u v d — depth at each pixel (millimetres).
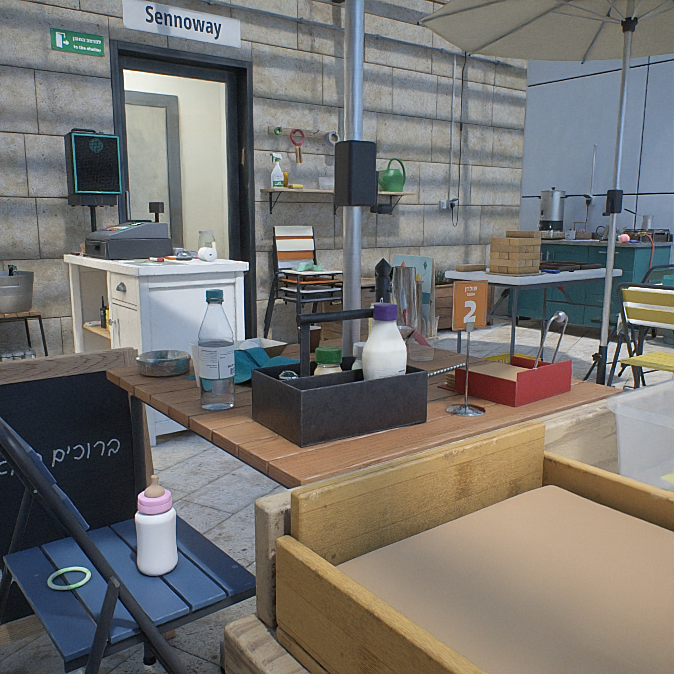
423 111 6206
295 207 5518
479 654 232
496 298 7241
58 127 4333
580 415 432
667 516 332
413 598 266
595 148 6454
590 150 6515
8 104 4140
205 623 1790
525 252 3914
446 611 257
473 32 3936
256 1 5035
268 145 5279
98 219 4574
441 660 209
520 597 267
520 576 282
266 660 283
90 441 1644
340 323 5518
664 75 5873
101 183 4085
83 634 1021
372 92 5817
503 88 6811
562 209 6553
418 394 1117
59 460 1598
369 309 1119
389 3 5783
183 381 1406
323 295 5393
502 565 291
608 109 6322
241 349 1586
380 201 6056
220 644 1586
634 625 249
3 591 1293
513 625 249
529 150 7077
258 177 5269
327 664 263
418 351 1735
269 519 293
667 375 4618
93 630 1031
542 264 4610
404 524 324
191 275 3148
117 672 1597
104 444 1663
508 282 3889
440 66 6249
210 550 1278
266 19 5107
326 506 292
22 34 4129
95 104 4449
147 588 1147
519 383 1219
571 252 6051
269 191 5234
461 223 6736
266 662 282
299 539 286
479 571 286
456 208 6660
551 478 386
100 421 1662
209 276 3205
